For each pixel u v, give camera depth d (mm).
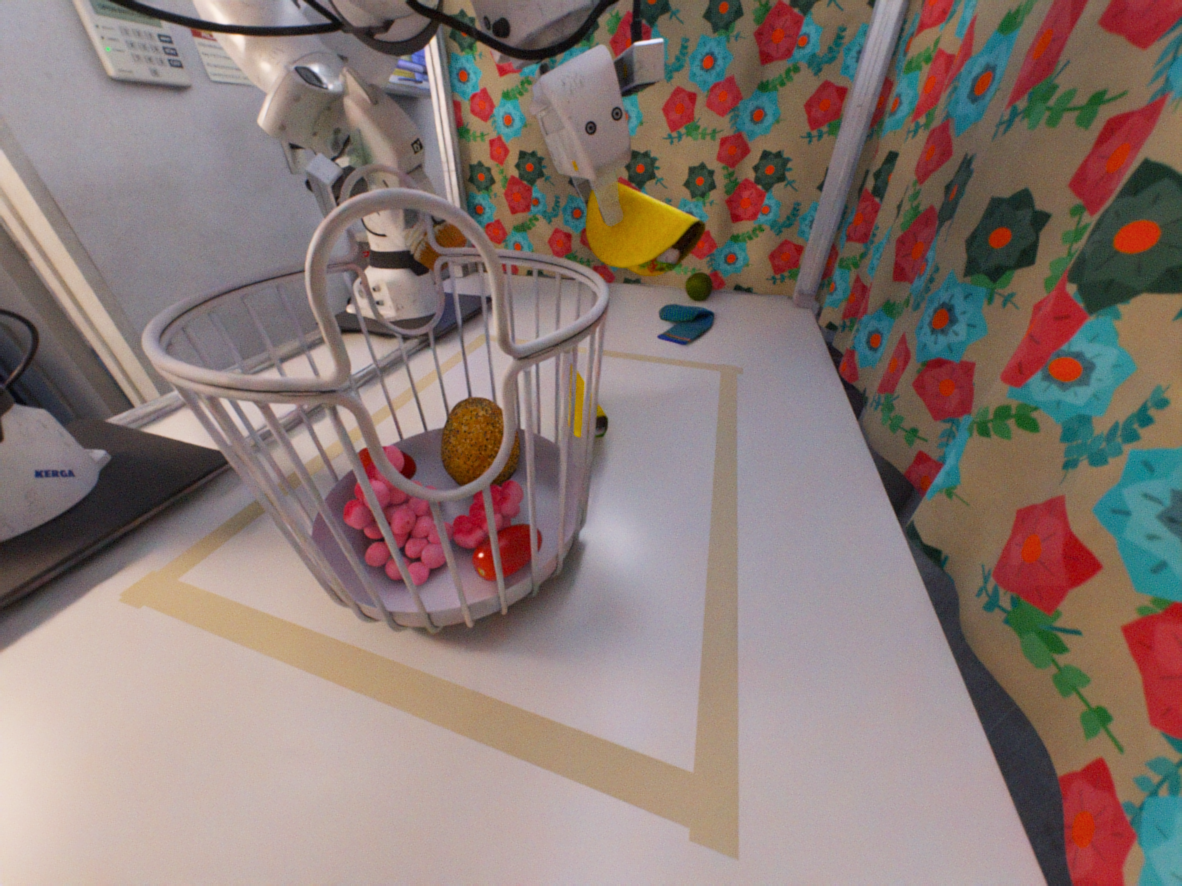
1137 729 238
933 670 335
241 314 1207
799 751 291
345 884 239
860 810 265
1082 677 273
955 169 533
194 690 324
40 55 792
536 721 306
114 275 940
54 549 405
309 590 397
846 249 888
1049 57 374
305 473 225
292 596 392
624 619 372
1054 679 290
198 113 1033
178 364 200
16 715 310
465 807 266
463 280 1321
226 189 1118
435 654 347
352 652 348
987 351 423
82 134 859
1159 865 202
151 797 271
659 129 1065
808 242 1066
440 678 331
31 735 300
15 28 760
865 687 325
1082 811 251
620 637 358
